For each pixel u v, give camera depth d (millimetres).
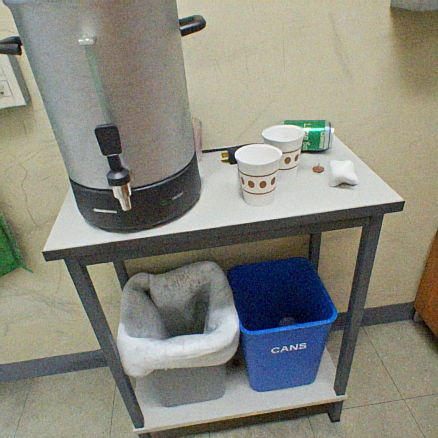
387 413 1087
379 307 1294
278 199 658
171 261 1071
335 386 994
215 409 997
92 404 1193
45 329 1170
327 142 761
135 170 548
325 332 879
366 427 1060
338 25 764
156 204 588
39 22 440
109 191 568
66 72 467
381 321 1340
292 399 1001
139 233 610
